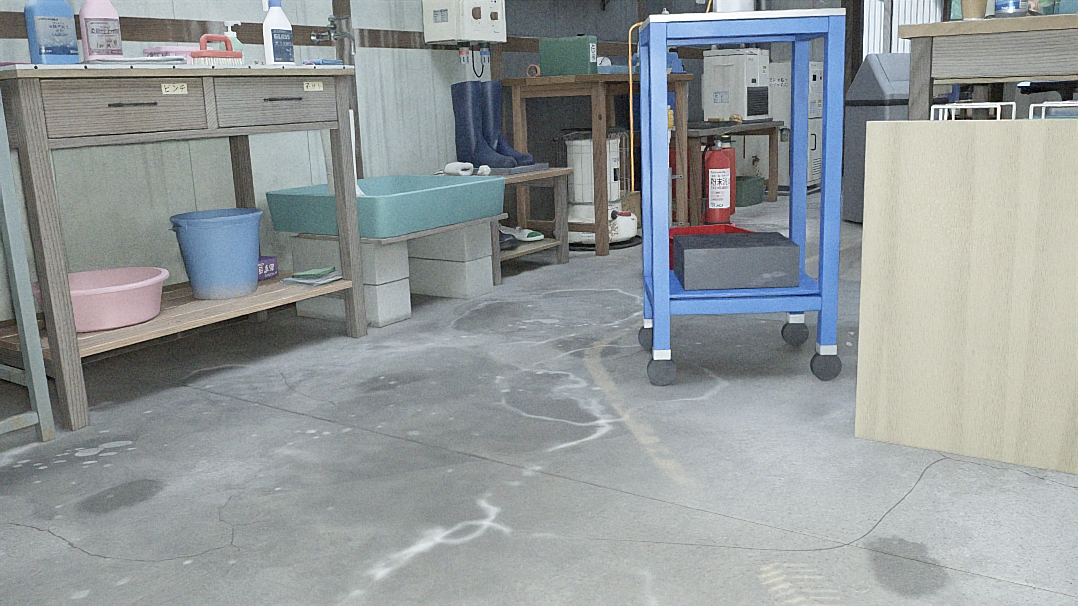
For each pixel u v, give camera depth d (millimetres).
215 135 2231
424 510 1536
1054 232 1509
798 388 2089
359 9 3287
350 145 2603
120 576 1347
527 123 4224
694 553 1356
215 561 1385
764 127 5314
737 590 1248
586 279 3448
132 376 2396
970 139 1554
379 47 3386
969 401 1644
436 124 3696
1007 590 1214
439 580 1307
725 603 1218
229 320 2939
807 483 1581
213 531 1486
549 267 3725
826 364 2120
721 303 2092
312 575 1333
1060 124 1472
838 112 1987
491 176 3213
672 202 4615
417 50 3562
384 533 1459
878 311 1706
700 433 1837
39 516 1562
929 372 1674
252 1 2899
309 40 3106
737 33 1959
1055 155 1485
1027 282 1549
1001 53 1925
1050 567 1266
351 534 1459
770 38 2253
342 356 2513
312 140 3162
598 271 3598
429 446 1825
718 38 2257
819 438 1783
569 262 3821
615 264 3734
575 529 1448
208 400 2171
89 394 2252
